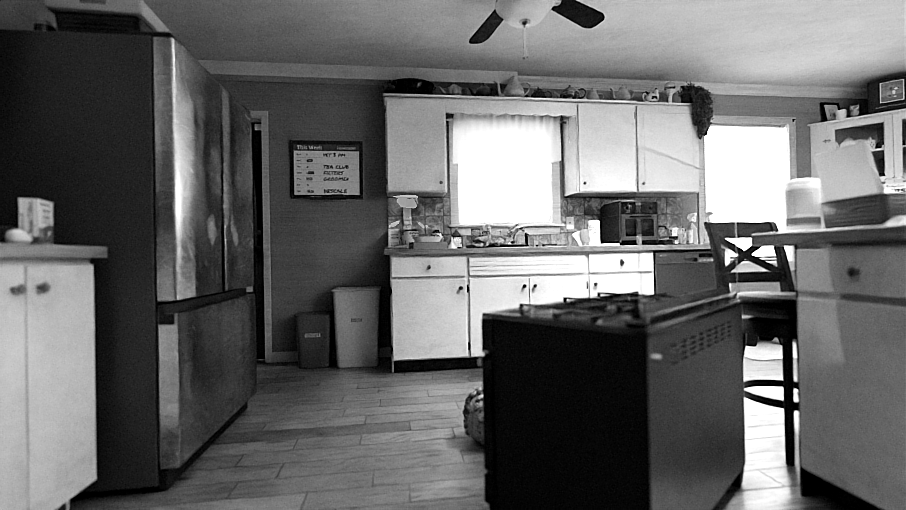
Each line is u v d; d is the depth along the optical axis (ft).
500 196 12.934
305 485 5.435
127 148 5.268
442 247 10.815
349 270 12.284
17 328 3.939
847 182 4.901
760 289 13.985
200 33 10.099
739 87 13.831
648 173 12.364
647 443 3.391
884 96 13.165
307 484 5.458
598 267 11.084
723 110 13.870
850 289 4.342
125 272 5.252
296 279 12.092
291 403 8.541
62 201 5.169
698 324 4.216
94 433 4.911
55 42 5.175
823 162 5.156
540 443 4.110
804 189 5.427
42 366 4.208
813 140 14.214
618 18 9.802
